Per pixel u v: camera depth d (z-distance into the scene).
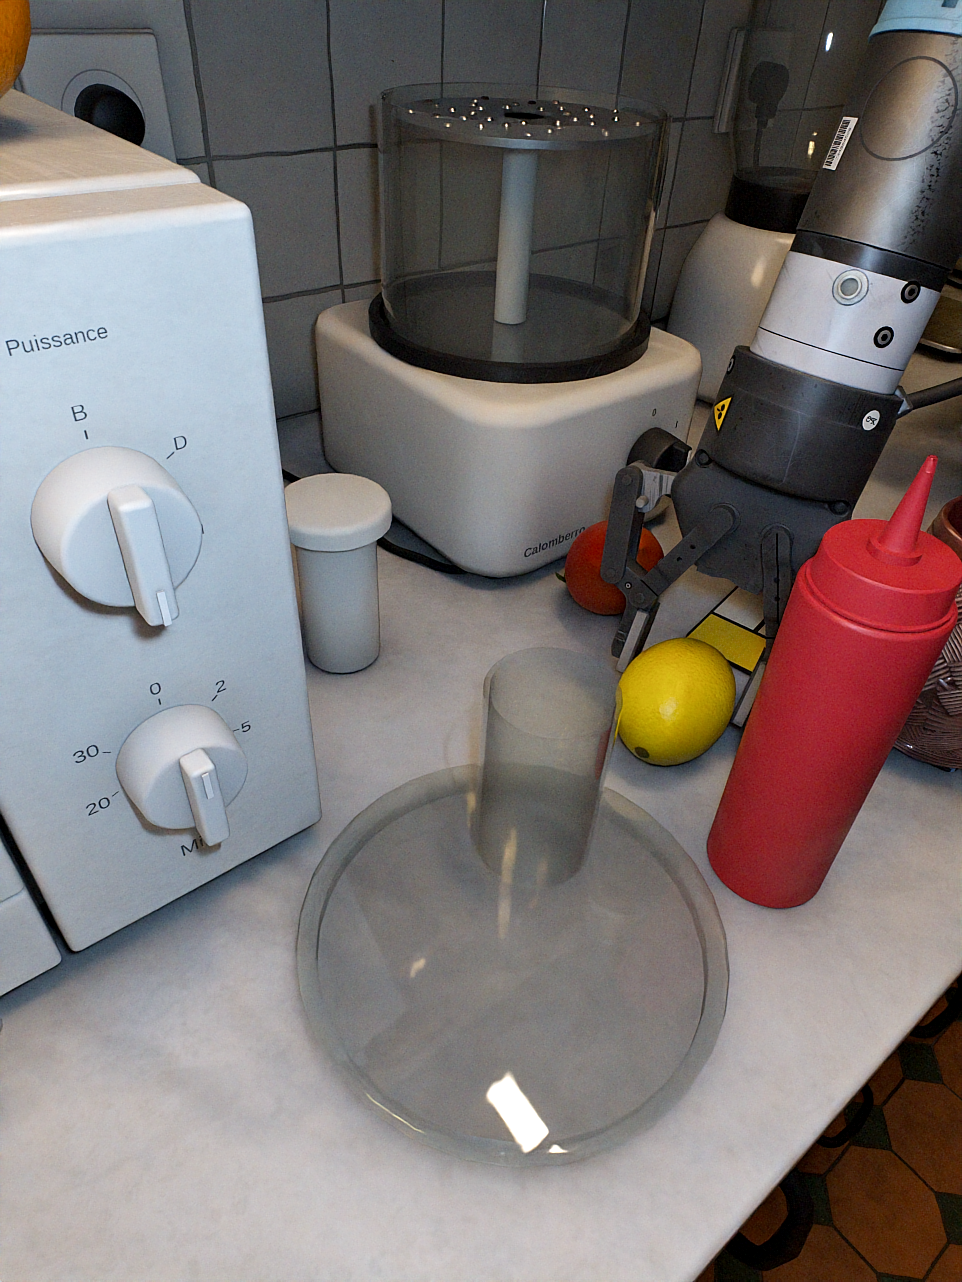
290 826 0.361
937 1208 1.070
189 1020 0.318
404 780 0.414
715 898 0.370
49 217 0.194
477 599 0.533
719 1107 0.303
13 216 0.193
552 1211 0.275
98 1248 0.262
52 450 0.215
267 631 0.294
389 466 0.557
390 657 0.485
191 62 0.539
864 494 0.663
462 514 0.511
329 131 0.617
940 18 0.283
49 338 0.201
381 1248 0.265
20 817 0.269
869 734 0.296
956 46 0.282
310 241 0.652
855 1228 1.049
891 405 0.336
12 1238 0.263
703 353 0.753
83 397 0.213
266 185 0.609
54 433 0.213
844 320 0.323
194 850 0.330
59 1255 0.260
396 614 0.517
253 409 0.245
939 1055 1.222
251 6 0.544
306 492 0.425
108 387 0.215
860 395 0.329
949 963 0.351
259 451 0.253
